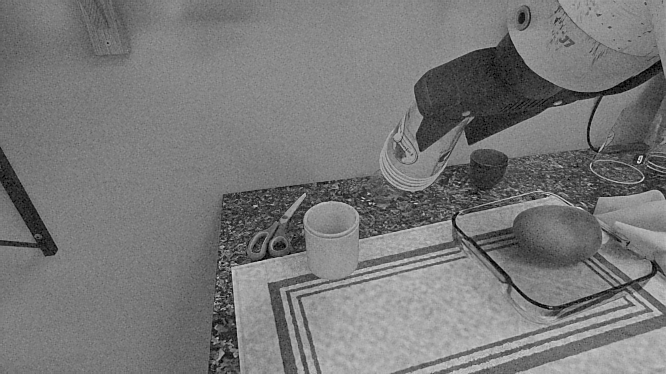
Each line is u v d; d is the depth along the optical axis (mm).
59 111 691
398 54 750
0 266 836
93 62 659
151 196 814
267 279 625
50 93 673
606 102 905
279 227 720
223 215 776
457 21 738
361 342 526
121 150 749
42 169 741
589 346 513
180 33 660
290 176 852
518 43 207
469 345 518
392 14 708
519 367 491
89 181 771
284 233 708
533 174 871
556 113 895
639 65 185
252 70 715
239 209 791
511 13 209
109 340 1015
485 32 760
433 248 674
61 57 646
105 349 1029
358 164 868
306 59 722
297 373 491
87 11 587
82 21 625
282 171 841
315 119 790
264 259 669
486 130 356
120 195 800
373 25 712
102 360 1049
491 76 250
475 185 835
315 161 843
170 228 865
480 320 550
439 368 492
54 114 692
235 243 705
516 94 254
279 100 755
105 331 995
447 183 850
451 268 634
